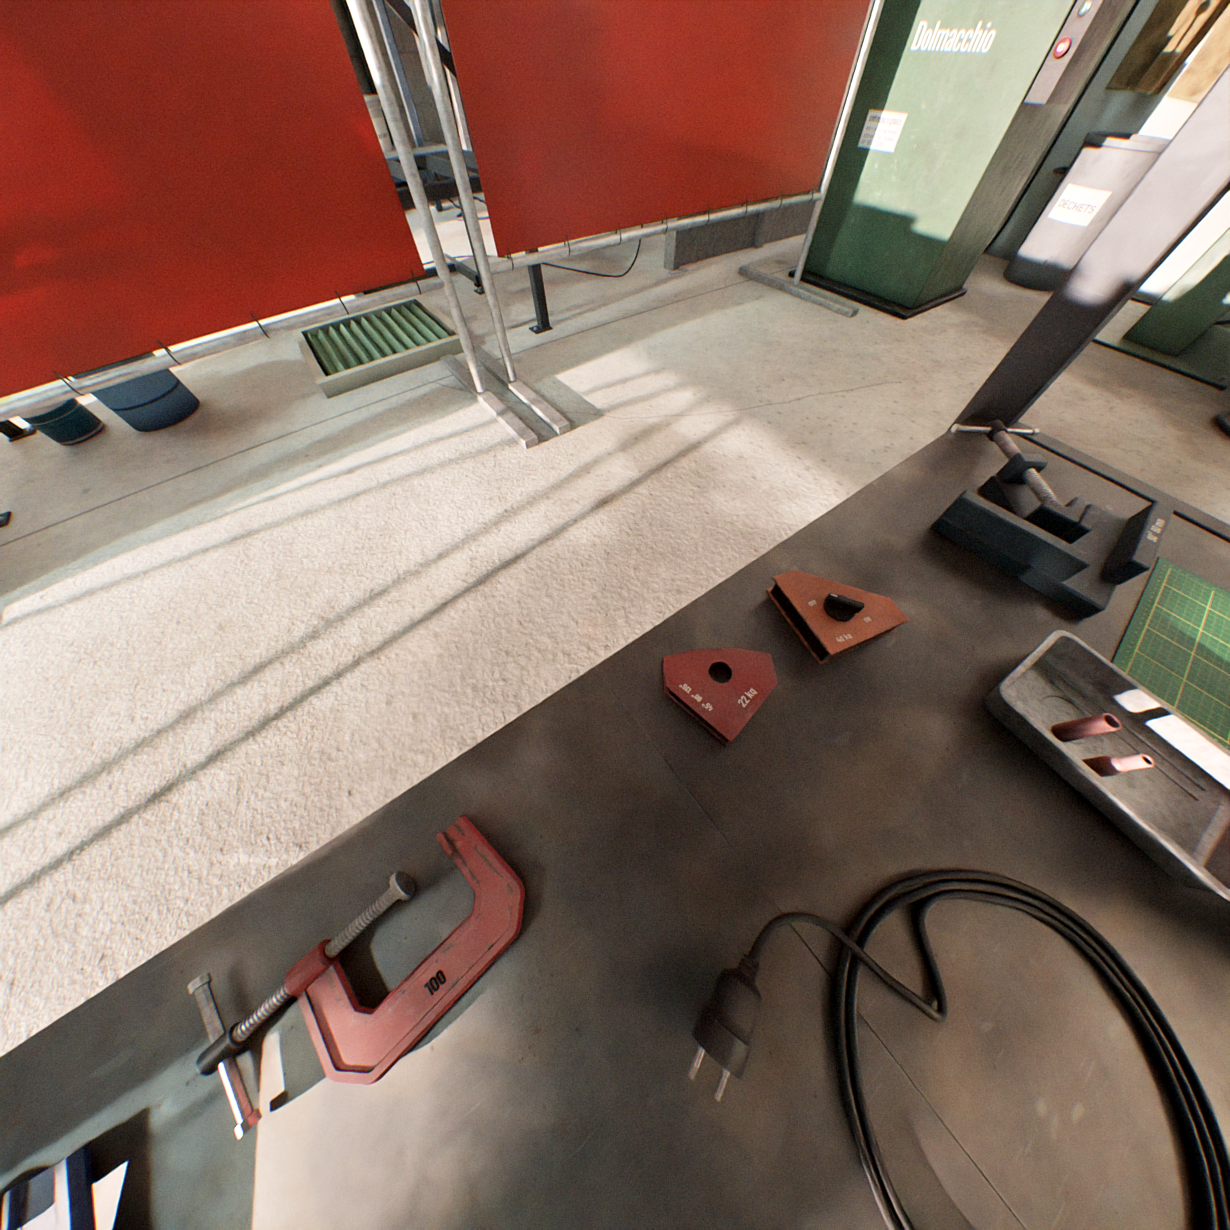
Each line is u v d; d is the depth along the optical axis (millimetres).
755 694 361
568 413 1009
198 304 623
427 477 879
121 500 865
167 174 517
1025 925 278
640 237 975
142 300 583
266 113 531
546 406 985
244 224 593
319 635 658
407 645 645
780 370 1122
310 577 727
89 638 660
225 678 616
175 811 508
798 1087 236
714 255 1680
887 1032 249
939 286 1323
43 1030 249
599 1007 260
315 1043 240
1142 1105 225
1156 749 341
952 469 564
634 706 377
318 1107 233
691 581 708
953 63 954
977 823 316
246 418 1040
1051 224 1360
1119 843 304
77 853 479
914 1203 208
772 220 1720
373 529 793
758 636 416
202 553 767
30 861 474
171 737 563
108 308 567
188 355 651
